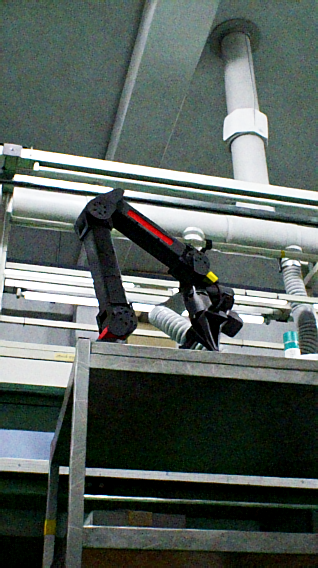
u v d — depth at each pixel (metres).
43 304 5.564
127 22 3.733
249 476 1.850
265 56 3.936
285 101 4.228
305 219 2.737
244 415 1.417
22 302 5.530
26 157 2.440
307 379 1.293
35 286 3.191
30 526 2.234
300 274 3.019
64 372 2.274
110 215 1.487
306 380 1.292
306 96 4.195
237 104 3.467
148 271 5.839
